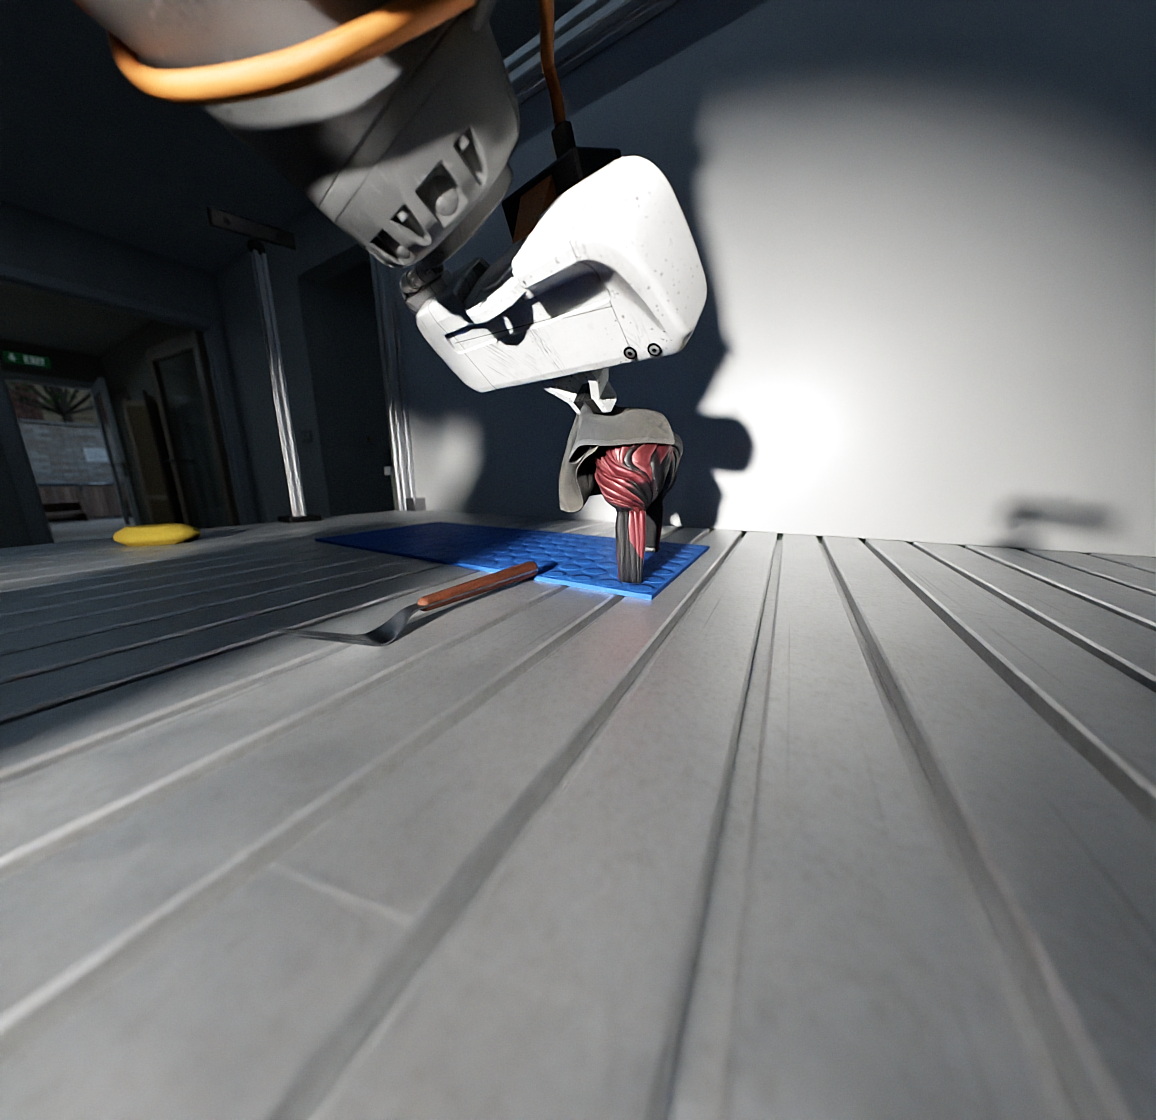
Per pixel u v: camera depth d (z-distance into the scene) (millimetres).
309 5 108
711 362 600
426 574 361
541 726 142
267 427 2912
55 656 201
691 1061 69
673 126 568
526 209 219
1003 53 401
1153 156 367
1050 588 304
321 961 74
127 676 180
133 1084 59
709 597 288
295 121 128
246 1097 58
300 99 122
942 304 458
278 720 147
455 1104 57
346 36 107
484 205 167
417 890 86
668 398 644
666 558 404
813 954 74
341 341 2635
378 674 181
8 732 141
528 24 1294
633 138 599
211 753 130
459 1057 62
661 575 337
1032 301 422
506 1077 60
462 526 665
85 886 88
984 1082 59
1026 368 433
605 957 74
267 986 70
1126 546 419
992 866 92
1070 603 270
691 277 175
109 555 460
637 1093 58
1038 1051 69
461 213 158
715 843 102
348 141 131
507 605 274
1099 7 367
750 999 68
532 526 688
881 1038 63
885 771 120
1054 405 427
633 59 579
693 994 77
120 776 120
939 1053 62
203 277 2835
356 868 91
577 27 576
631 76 585
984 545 477
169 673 183
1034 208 409
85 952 76
